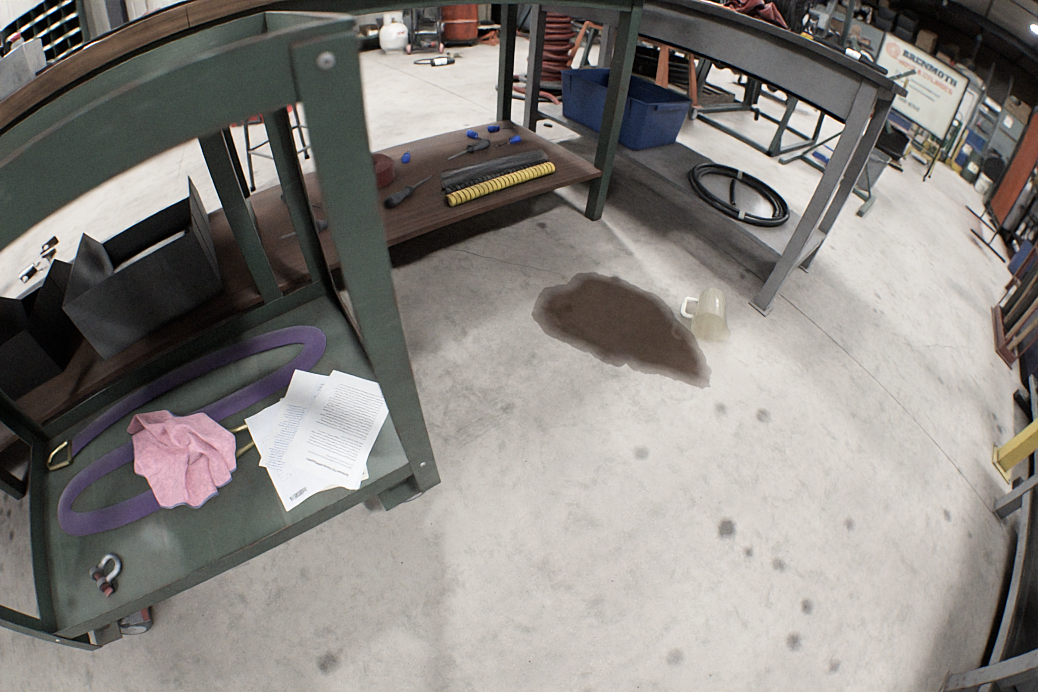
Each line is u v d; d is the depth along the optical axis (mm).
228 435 618
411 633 634
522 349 1111
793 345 1180
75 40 1730
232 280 923
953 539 677
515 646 632
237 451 618
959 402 1029
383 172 1200
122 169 156
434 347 1099
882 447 918
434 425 945
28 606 389
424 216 1126
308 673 547
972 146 4193
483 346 1111
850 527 765
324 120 225
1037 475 542
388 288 358
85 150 132
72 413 574
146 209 1583
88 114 122
